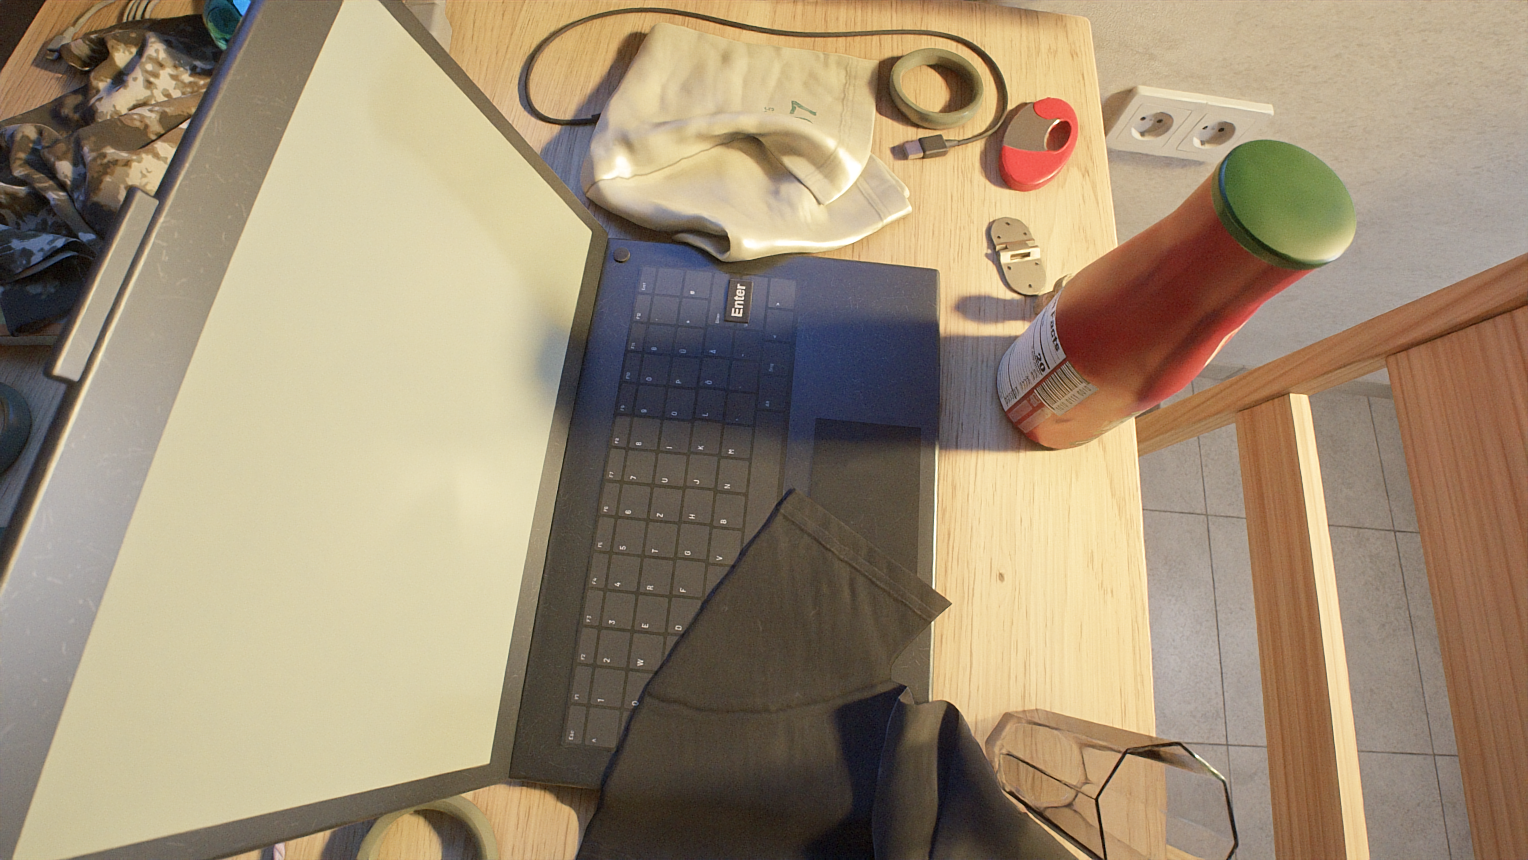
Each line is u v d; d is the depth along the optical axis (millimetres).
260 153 203
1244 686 1077
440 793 274
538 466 346
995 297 437
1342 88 594
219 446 192
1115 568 384
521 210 332
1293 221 216
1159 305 265
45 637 151
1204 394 565
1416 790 1033
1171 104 628
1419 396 390
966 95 492
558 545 358
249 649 199
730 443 380
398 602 256
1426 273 859
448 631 282
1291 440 479
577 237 381
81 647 158
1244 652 1095
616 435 379
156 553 175
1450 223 756
